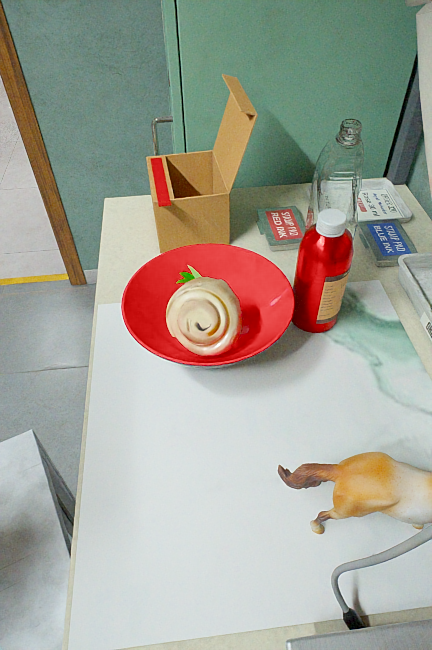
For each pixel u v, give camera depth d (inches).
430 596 17.70
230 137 30.07
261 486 20.71
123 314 23.48
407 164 36.22
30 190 103.94
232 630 17.06
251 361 25.48
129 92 59.89
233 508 20.07
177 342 25.04
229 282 27.23
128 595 17.88
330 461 21.47
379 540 19.10
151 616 17.40
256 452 21.83
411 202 35.87
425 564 18.46
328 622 17.27
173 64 32.59
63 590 23.89
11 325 76.09
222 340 23.00
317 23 31.64
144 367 25.32
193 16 30.53
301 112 36.04
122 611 17.52
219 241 32.26
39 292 81.33
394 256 30.51
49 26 53.62
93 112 61.22
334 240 22.58
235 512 19.96
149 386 24.46
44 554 25.08
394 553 11.62
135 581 18.20
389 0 31.11
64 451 60.72
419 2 3.34
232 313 22.95
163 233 30.92
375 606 17.51
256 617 17.32
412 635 14.99
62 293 81.07
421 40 3.00
